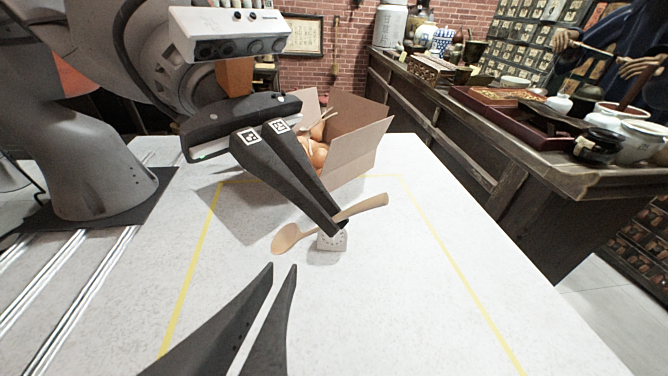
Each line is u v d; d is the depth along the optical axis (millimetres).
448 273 619
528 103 999
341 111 1012
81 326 470
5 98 482
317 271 599
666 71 899
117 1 214
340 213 219
